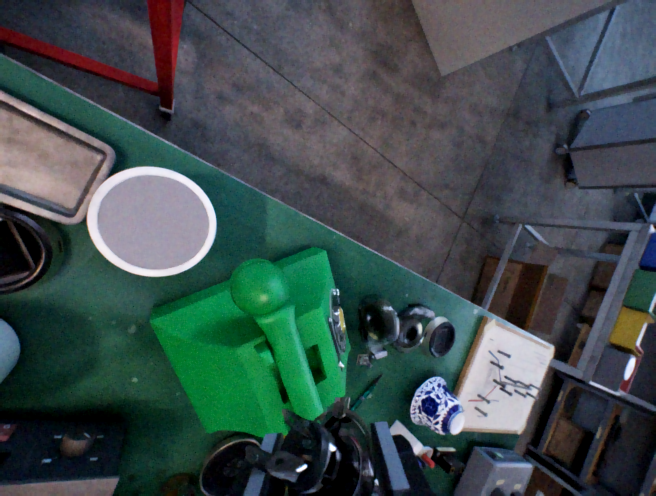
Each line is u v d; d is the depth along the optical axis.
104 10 0.812
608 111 2.014
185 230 0.235
